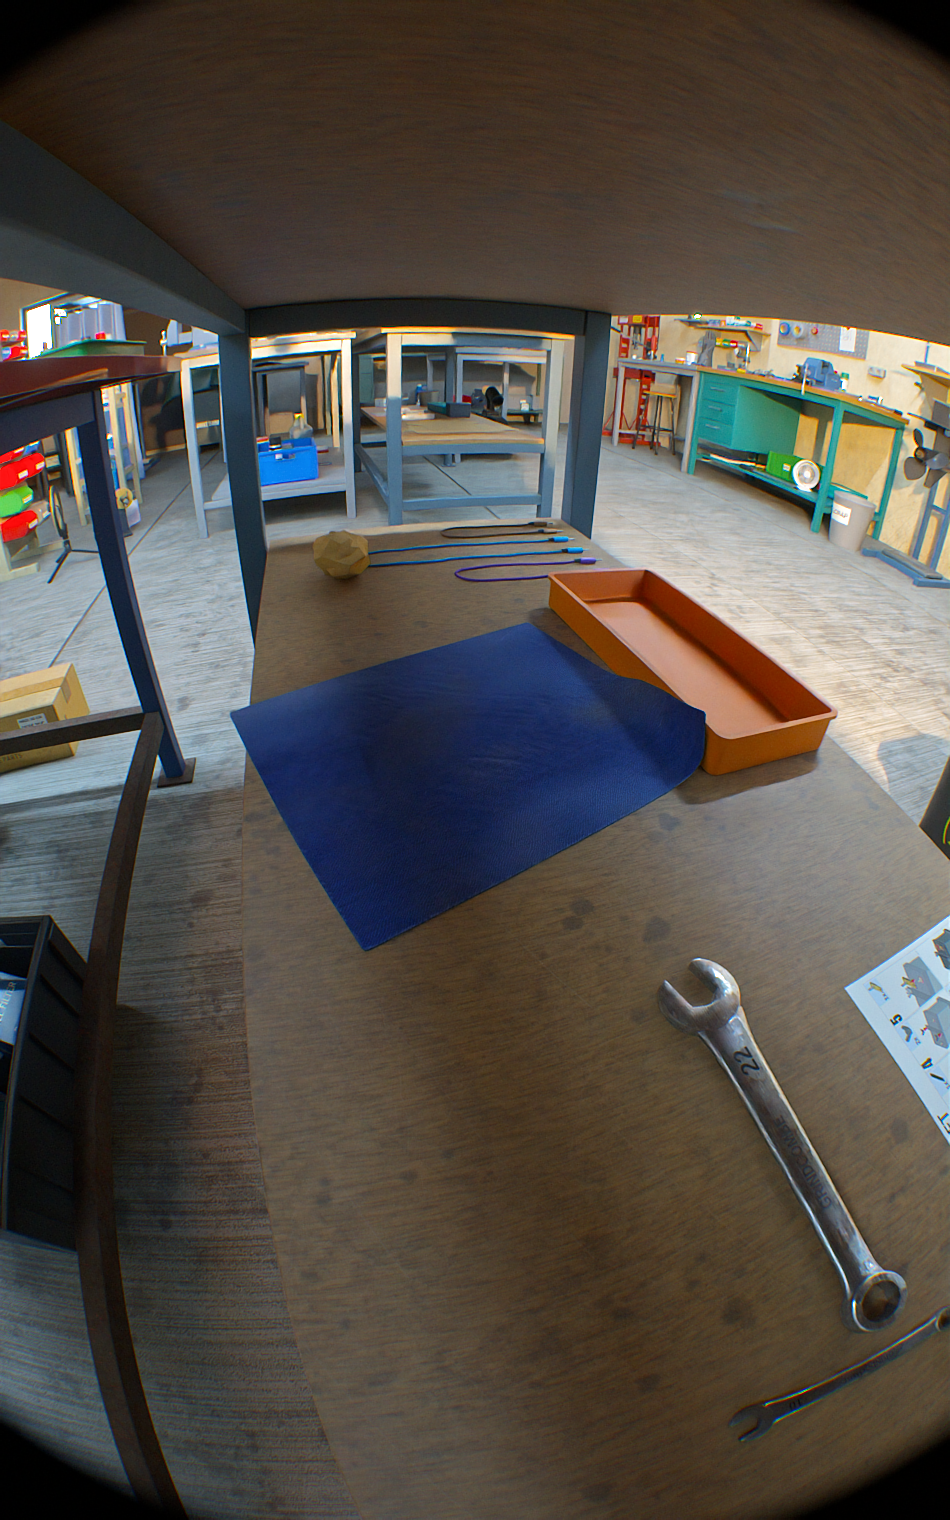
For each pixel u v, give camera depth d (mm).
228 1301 394
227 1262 435
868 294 277
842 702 1442
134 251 187
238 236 269
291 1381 323
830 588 2214
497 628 684
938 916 350
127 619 874
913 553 2729
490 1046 291
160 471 4199
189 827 994
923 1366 100
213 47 53
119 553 803
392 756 485
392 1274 187
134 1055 635
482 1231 208
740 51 56
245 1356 338
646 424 5591
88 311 2905
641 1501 77
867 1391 101
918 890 373
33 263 118
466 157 170
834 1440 81
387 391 1808
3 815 967
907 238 147
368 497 2930
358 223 282
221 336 685
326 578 805
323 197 217
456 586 785
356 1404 128
